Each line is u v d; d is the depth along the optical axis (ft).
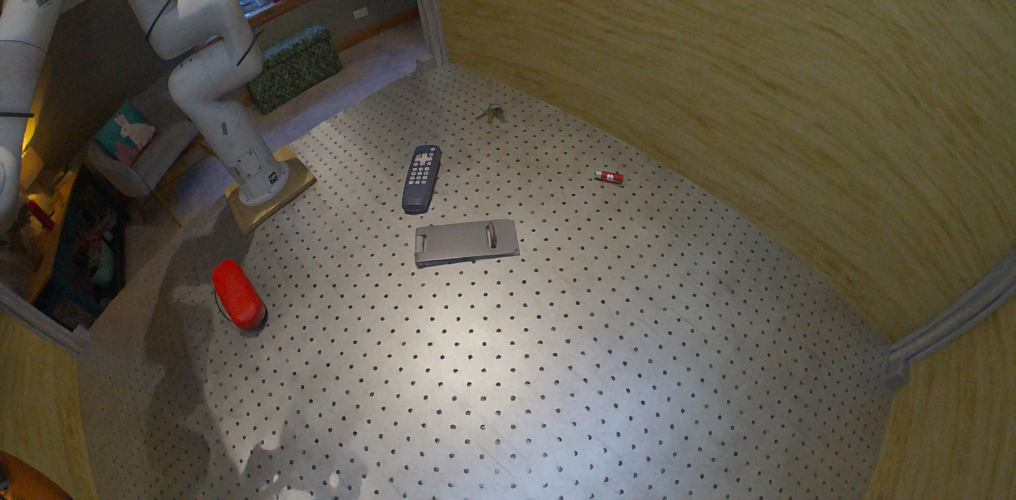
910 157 0.707
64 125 3.493
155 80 5.540
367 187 2.028
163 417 1.258
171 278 1.778
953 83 0.361
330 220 1.908
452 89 2.576
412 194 1.865
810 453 0.972
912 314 0.935
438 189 1.966
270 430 1.262
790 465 0.971
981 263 0.458
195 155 7.136
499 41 2.280
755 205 1.605
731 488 0.988
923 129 0.593
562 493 1.093
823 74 0.902
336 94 7.609
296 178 2.088
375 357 1.447
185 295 1.693
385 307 1.580
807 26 0.832
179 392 1.346
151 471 1.073
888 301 1.071
